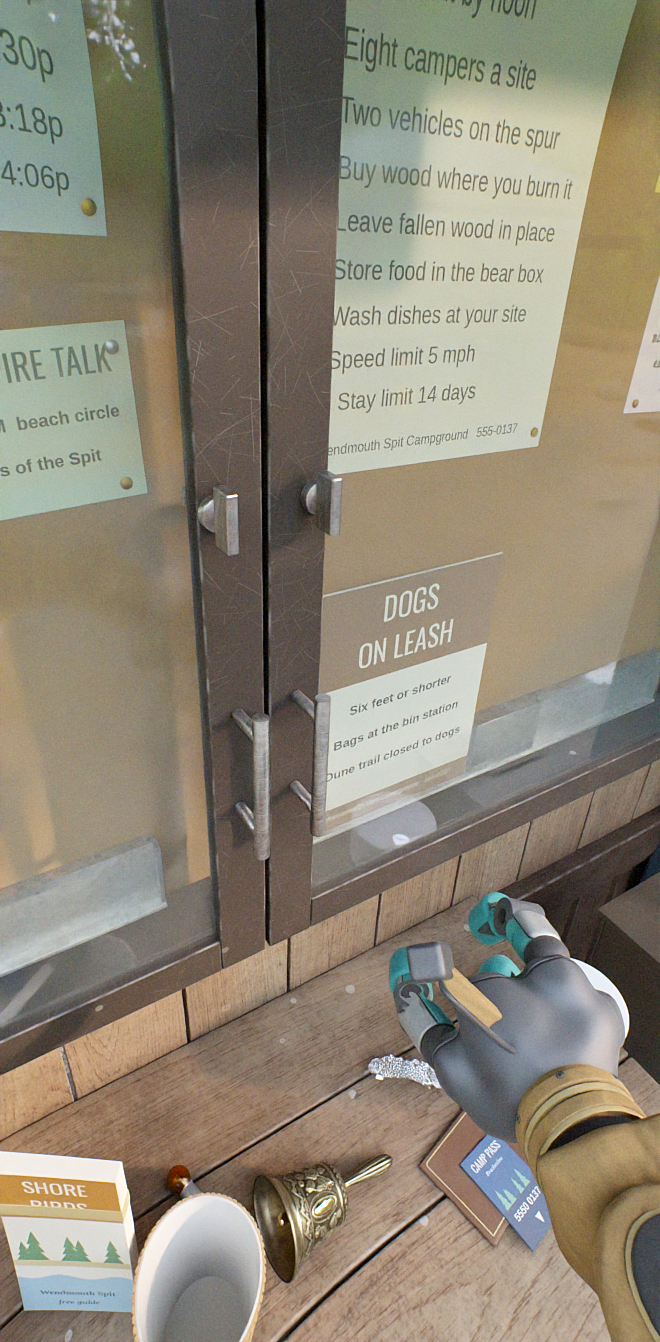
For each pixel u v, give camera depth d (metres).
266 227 0.380
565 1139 0.322
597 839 1.197
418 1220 0.703
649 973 0.860
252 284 0.388
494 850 1.026
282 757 0.570
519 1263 0.681
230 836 0.581
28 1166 0.548
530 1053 0.357
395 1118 0.782
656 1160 0.300
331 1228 0.667
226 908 0.620
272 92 0.351
